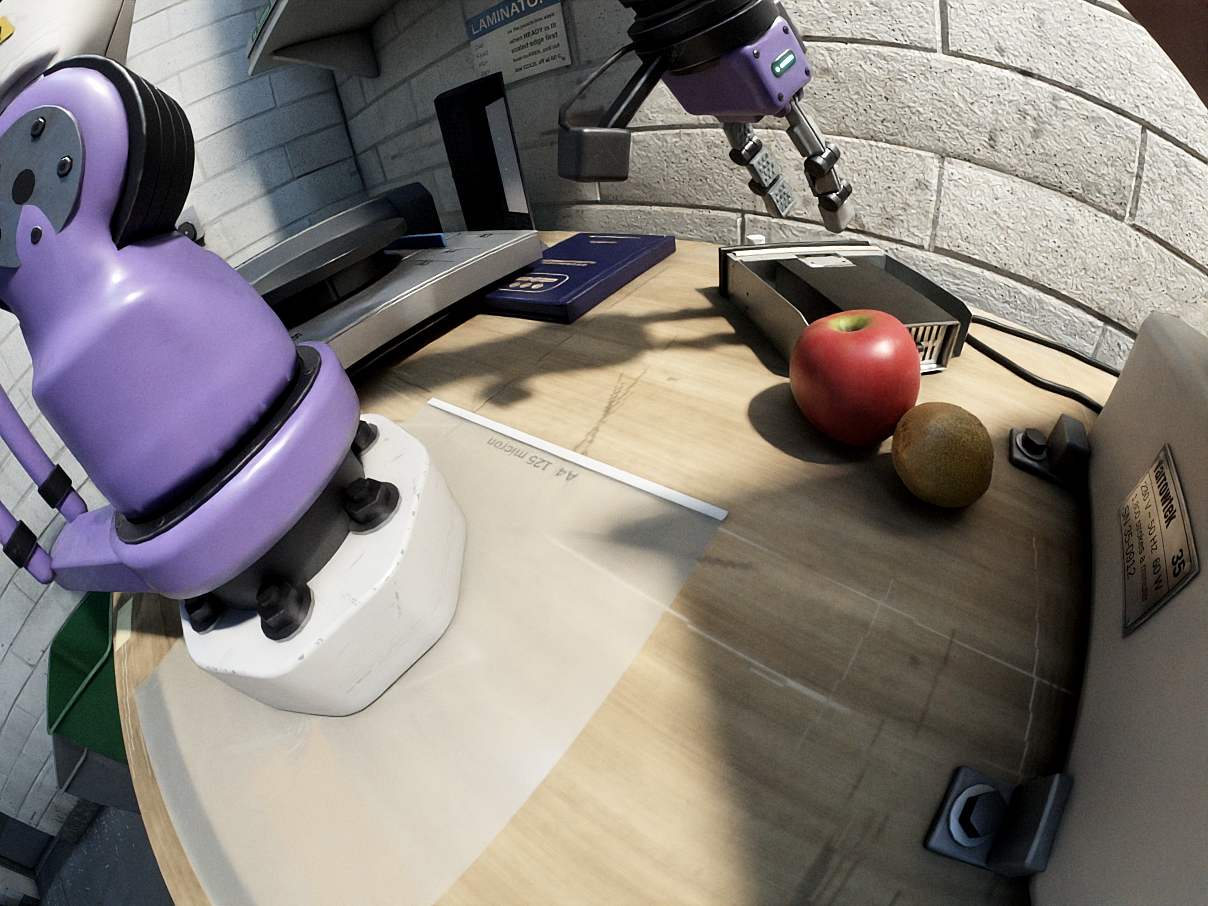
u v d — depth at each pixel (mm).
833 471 200
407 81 586
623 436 238
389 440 183
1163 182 104
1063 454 153
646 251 407
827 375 178
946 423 149
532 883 93
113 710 435
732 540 181
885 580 154
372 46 547
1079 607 116
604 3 335
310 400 114
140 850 414
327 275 289
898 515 175
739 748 120
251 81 514
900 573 155
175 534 79
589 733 131
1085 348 271
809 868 86
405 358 353
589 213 603
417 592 144
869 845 86
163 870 62
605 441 237
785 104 140
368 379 338
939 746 103
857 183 353
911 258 368
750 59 119
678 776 117
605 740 129
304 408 111
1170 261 141
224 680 112
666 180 492
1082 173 175
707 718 130
